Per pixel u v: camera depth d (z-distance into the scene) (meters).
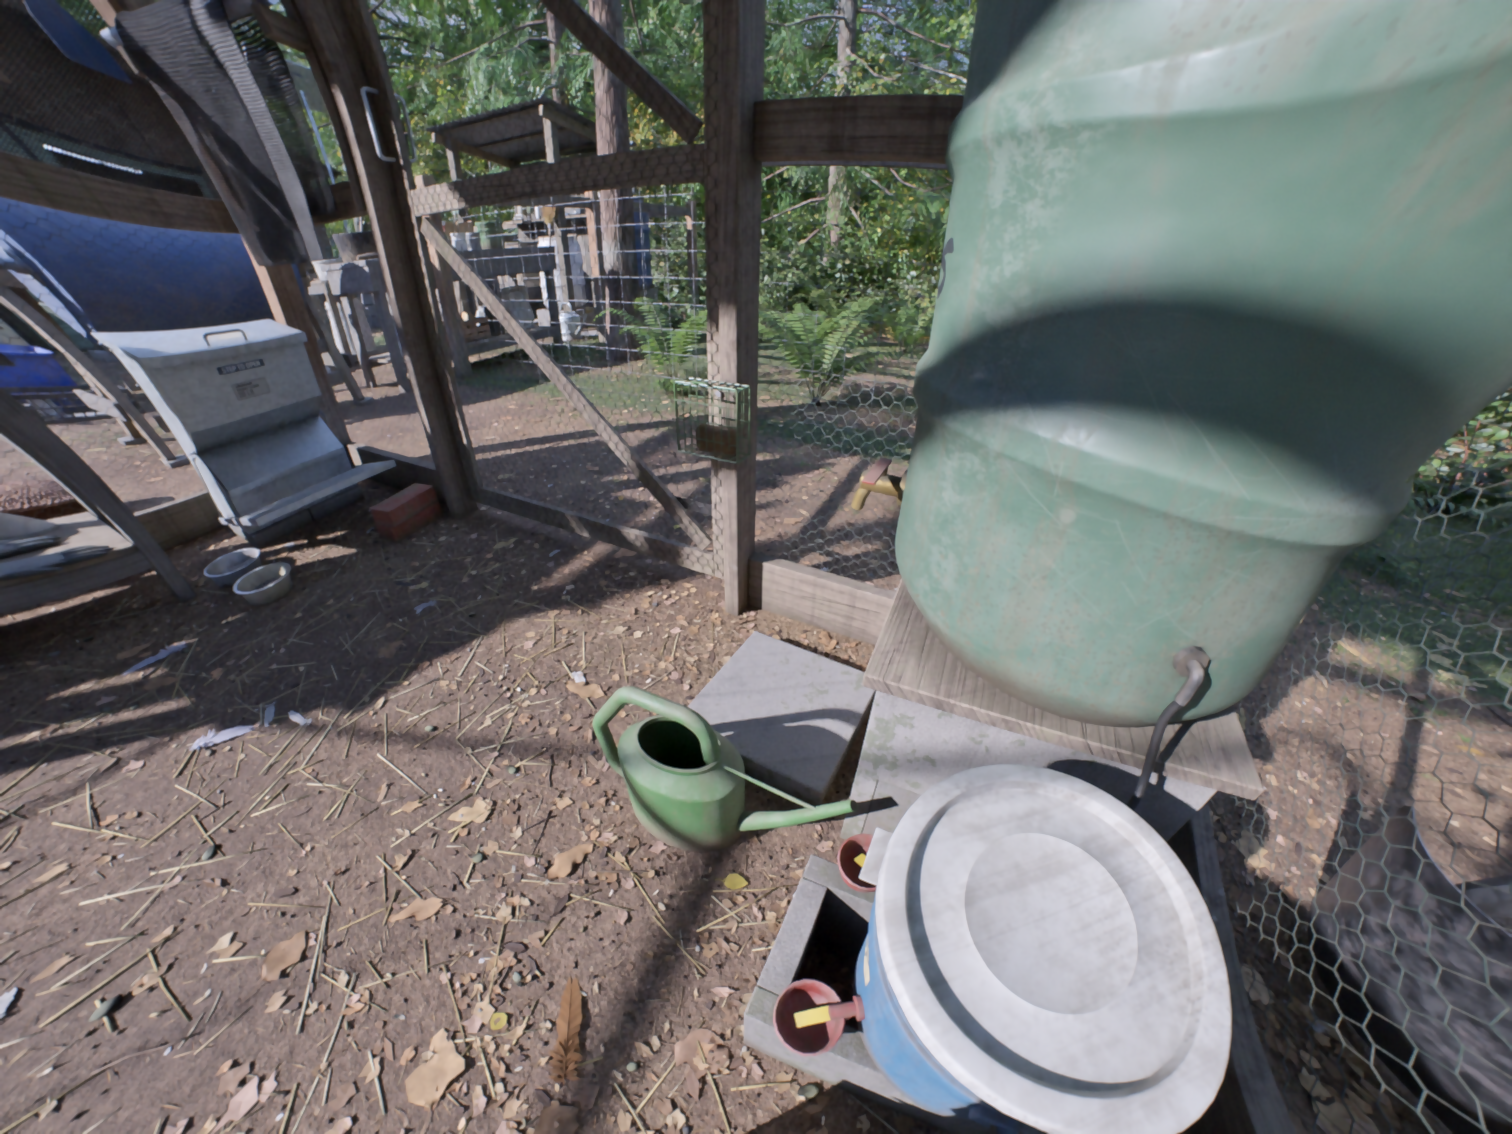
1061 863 0.343
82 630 1.050
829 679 1.005
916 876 0.338
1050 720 0.483
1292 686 1.064
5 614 1.094
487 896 0.667
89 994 0.520
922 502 0.505
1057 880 0.332
